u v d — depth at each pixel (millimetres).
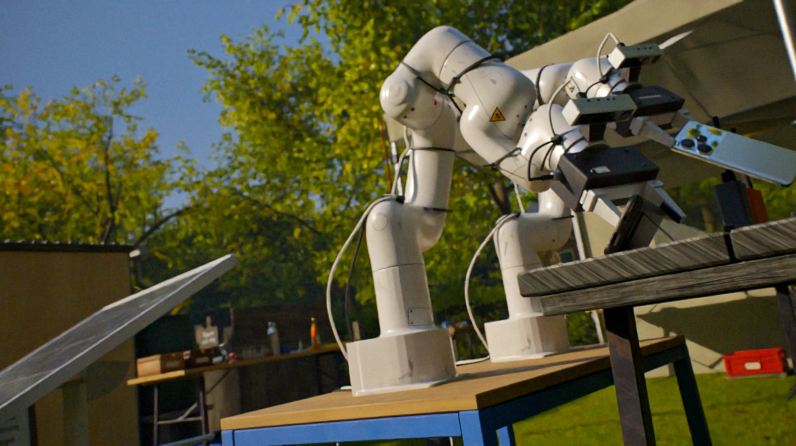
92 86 24309
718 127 1014
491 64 916
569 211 1321
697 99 5741
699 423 1212
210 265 1854
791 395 4060
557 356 1133
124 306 2108
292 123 41053
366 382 911
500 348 1239
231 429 913
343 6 21493
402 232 946
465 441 678
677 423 3805
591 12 19181
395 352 894
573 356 1067
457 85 935
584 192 772
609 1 20921
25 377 1692
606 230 6672
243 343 6520
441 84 970
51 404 5054
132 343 5654
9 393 1548
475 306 10517
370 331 12156
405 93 959
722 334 5981
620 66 1002
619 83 1036
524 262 1244
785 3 2447
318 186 31383
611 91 1038
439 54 944
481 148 918
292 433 839
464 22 22265
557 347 1197
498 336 1243
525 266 1243
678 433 3458
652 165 808
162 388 5816
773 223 544
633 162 808
